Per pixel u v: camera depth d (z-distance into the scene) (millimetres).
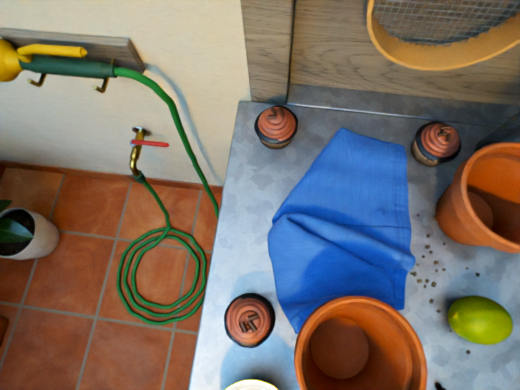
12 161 1404
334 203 493
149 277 1317
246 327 395
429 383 424
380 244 442
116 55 598
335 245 450
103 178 1447
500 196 462
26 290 1318
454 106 545
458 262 469
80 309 1288
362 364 428
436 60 394
